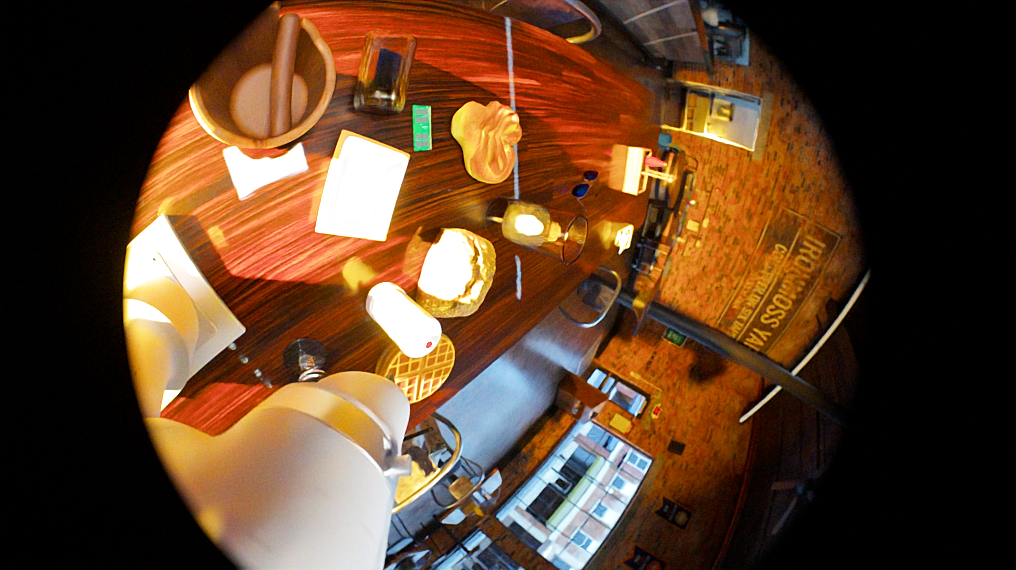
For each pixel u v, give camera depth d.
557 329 3.726
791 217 2.878
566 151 0.586
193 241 0.152
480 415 3.058
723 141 3.307
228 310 0.207
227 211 0.175
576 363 5.791
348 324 0.363
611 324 7.250
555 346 4.006
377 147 0.242
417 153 0.328
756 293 4.160
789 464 2.297
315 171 0.238
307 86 0.165
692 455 4.489
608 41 1.717
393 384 0.142
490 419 3.367
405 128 0.295
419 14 0.204
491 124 0.342
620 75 0.614
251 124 0.148
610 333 7.843
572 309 3.859
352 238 0.315
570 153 0.602
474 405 2.809
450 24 0.239
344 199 0.265
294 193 0.230
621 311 7.639
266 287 0.245
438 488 3.220
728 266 4.506
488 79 0.338
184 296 0.148
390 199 0.290
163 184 0.101
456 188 0.409
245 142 0.113
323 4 0.123
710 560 2.434
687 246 5.123
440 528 3.948
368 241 0.336
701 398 5.630
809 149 1.964
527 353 3.267
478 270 0.420
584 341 5.412
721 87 2.686
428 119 0.310
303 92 0.170
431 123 0.318
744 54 2.821
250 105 0.136
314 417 0.071
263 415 0.061
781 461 2.580
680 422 5.246
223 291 0.199
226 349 0.218
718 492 3.573
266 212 0.213
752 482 3.095
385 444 0.093
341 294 0.336
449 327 0.550
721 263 4.619
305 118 0.157
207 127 0.078
